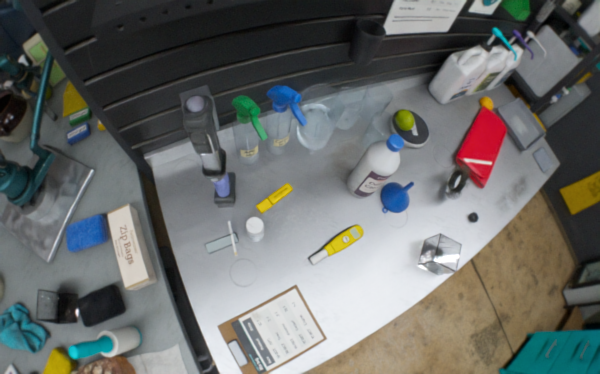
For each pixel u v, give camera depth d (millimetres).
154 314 511
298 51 552
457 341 1352
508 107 997
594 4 540
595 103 1257
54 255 510
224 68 501
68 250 525
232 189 613
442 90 863
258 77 570
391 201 671
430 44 731
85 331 454
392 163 529
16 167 426
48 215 533
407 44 687
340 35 556
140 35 342
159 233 1203
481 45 732
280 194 646
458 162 781
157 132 560
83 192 593
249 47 480
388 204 676
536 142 894
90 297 465
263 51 506
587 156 1448
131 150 562
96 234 529
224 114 634
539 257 1695
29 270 473
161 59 404
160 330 498
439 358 1298
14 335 360
